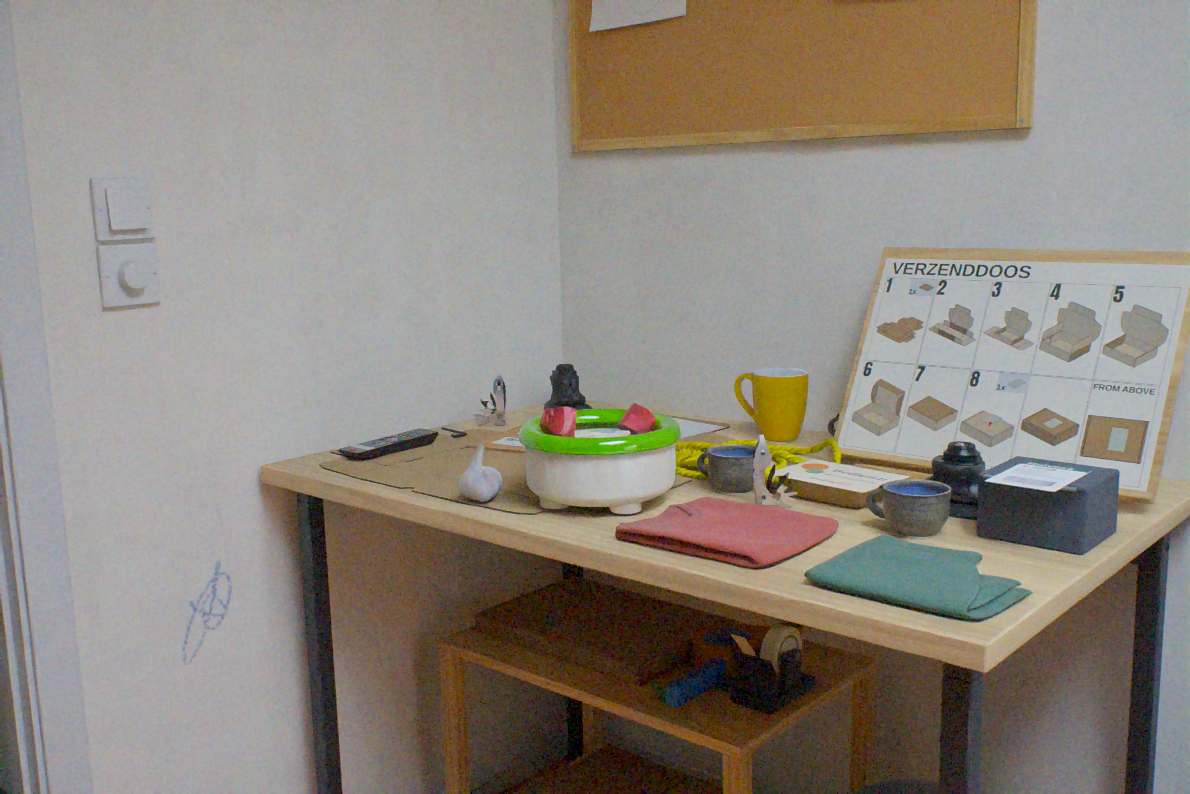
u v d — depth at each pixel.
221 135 1.689
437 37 1.970
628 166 2.101
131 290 1.601
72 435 1.569
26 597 1.538
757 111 1.893
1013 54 1.607
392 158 1.924
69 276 1.545
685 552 1.286
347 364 1.897
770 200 1.913
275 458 1.812
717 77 1.935
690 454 1.739
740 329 1.990
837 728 1.977
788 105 1.854
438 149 1.995
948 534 1.337
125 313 1.607
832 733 1.986
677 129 2.005
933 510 1.301
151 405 1.649
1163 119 1.502
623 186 2.116
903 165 1.749
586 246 2.197
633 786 2.089
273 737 1.860
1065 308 1.536
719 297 2.010
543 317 2.230
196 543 1.724
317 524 1.786
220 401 1.730
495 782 2.239
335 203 1.848
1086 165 1.574
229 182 1.706
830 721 1.985
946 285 1.654
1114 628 1.640
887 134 1.745
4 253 1.470
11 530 1.521
